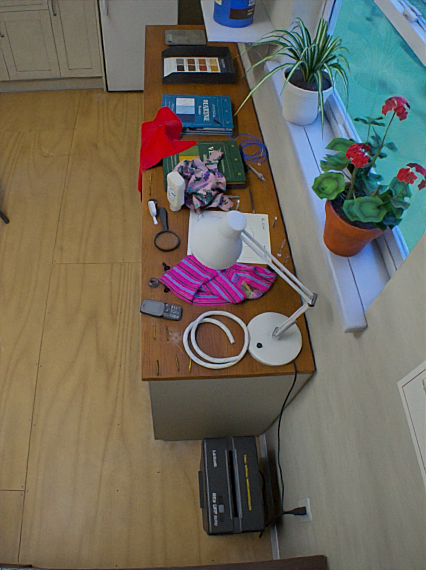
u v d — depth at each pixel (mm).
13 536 1669
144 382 2104
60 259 2522
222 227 977
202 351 1255
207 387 1293
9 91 3511
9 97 3466
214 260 1019
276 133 1634
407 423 748
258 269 1424
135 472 1852
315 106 1247
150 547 1668
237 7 1492
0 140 3141
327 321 1164
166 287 1365
